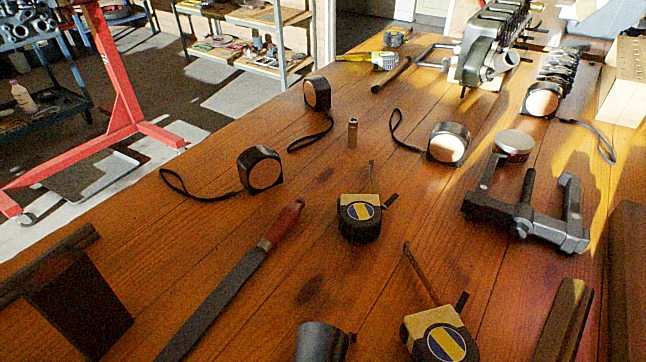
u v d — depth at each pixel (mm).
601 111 700
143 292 422
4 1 1400
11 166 2064
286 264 451
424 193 551
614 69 863
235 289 410
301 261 454
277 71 2728
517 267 443
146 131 2091
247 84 2877
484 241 475
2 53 3259
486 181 529
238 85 2865
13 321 396
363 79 875
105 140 2000
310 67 3041
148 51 3485
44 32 1558
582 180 570
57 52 3347
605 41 1060
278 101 791
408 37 1108
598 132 677
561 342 353
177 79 2969
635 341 330
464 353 329
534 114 719
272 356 363
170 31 3872
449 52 1006
